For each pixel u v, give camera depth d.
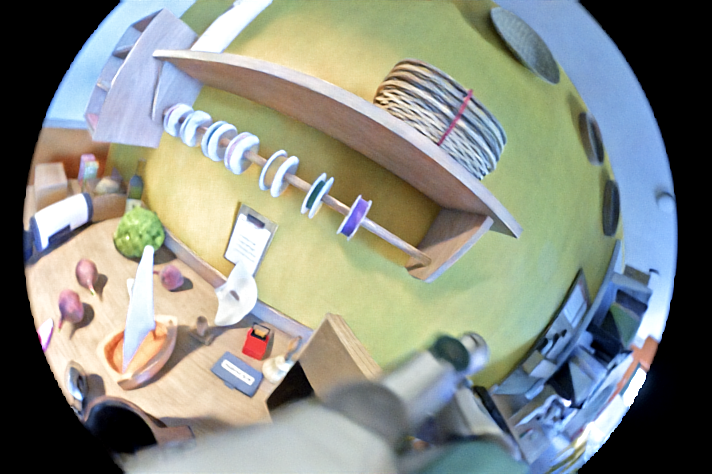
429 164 0.252
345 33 0.349
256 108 0.404
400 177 0.434
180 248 0.470
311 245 0.483
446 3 0.283
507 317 0.543
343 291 0.510
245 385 0.287
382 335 0.544
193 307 0.382
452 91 0.212
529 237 0.474
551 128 0.381
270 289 0.513
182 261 0.481
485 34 0.311
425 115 0.236
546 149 0.404
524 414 0.375
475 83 0.375
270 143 0.427
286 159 0.333
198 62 0.196
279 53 0.364
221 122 0.311
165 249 0.457
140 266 0.156
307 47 0.362
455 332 0.547
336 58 0.373
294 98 0.269
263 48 0.355
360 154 0.435
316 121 0.352
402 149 0.262
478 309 0.529
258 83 0.251
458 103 0.228
